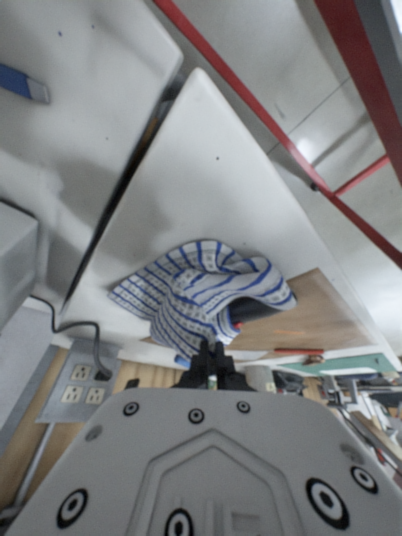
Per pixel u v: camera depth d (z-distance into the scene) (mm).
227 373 100
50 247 288
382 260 1351
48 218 238
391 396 1697
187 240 132
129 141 159
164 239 133
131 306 203
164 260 148
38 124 150
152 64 119
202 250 130
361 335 296
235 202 105
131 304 200
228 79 486
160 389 70
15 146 165
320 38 521
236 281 126
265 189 97
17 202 218
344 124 692
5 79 121
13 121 148
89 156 171
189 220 117
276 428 51
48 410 287
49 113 143
